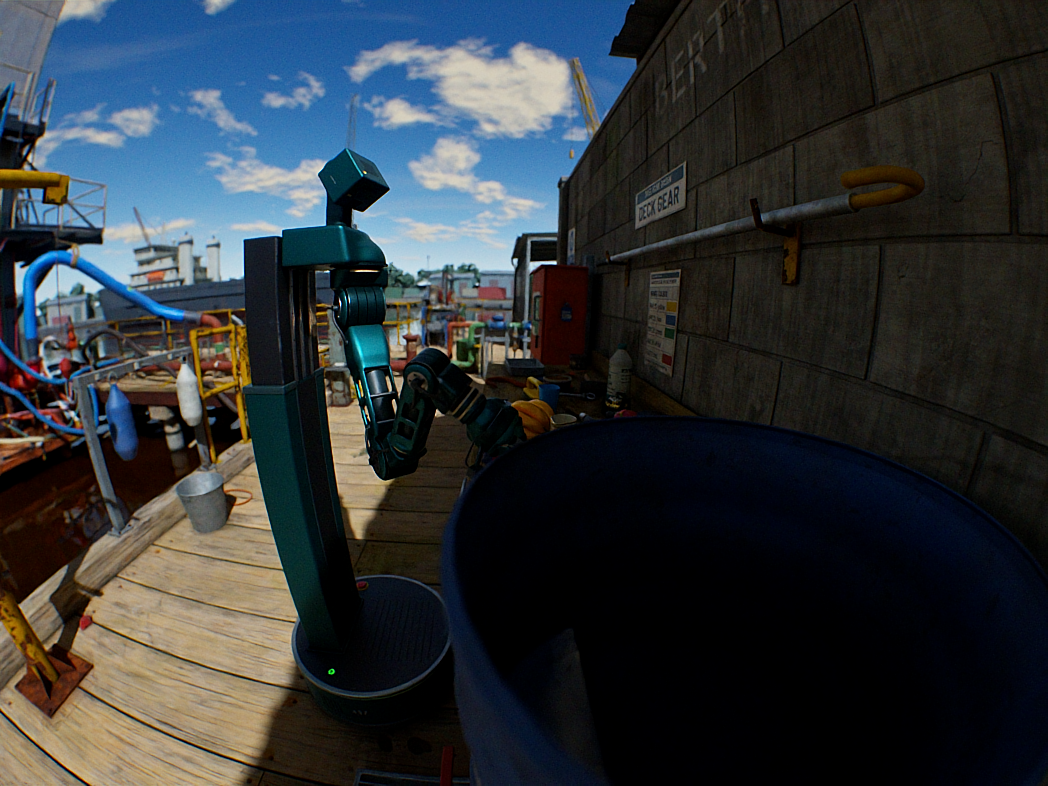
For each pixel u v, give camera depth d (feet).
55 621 2.574
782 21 1.669
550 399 4.009
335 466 8.925
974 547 0.769
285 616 4.282
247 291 2.281
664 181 4.072
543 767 0.371
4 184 1.529
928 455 1.198
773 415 2.438
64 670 2.080
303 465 2.743
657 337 4.530
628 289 5.627
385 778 2.341
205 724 2.473
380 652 3.195
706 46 2.685
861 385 1.650
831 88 1.480
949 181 0.945
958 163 0.871
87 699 2.000
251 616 4.134
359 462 9.250
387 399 2.622
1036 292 0.645
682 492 1.906
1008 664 0.412
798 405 2.159
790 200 2.087
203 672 3.077
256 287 2.283
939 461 1.135
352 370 2.644
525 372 6.133
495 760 0.597
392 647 3.273
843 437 1.761
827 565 1.496
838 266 1.752
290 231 2.225
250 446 8.581
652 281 4.643
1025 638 0.391
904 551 1.116
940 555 0.928
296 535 2.742
